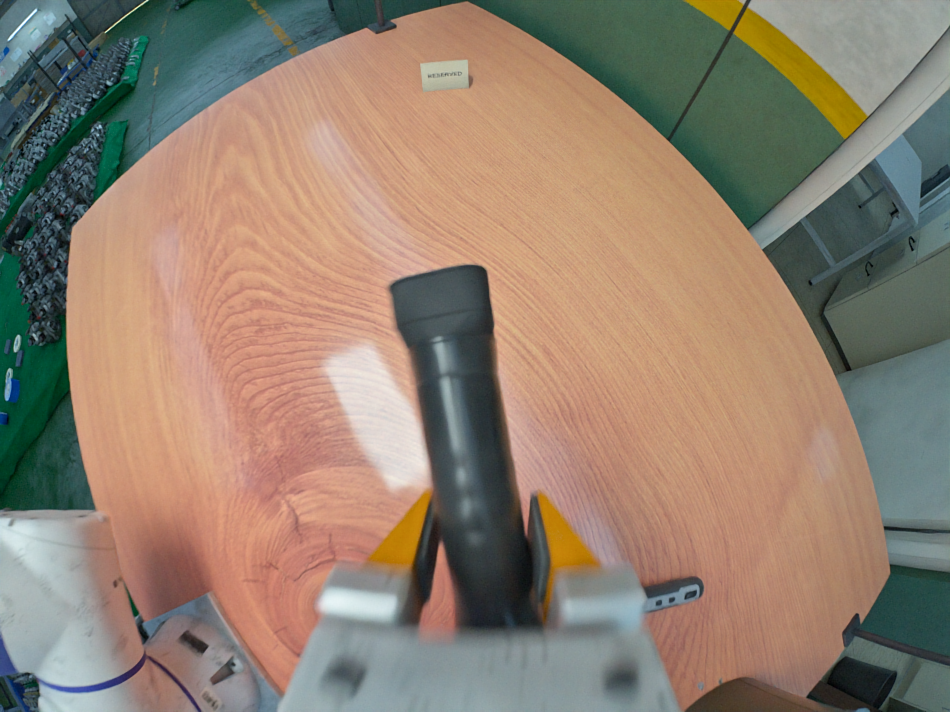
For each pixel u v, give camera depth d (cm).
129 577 33.8
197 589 34.9
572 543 7.7
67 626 10.9
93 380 41.4
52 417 107.7
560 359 43.8
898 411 64.7
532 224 48.3
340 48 61.0
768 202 46.1
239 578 36.0
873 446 68.0
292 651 33.8
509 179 50.2
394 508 39.3
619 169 51.6
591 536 38.7
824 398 43.1
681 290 46.6
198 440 40.2
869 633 25.7
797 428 41.9
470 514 8.0
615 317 45.2
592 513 39.4
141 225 49.0
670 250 48.1
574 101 55.8
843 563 35.6
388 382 42.7
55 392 103.9
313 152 51.7
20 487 94.0
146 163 53.6
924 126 88.4
